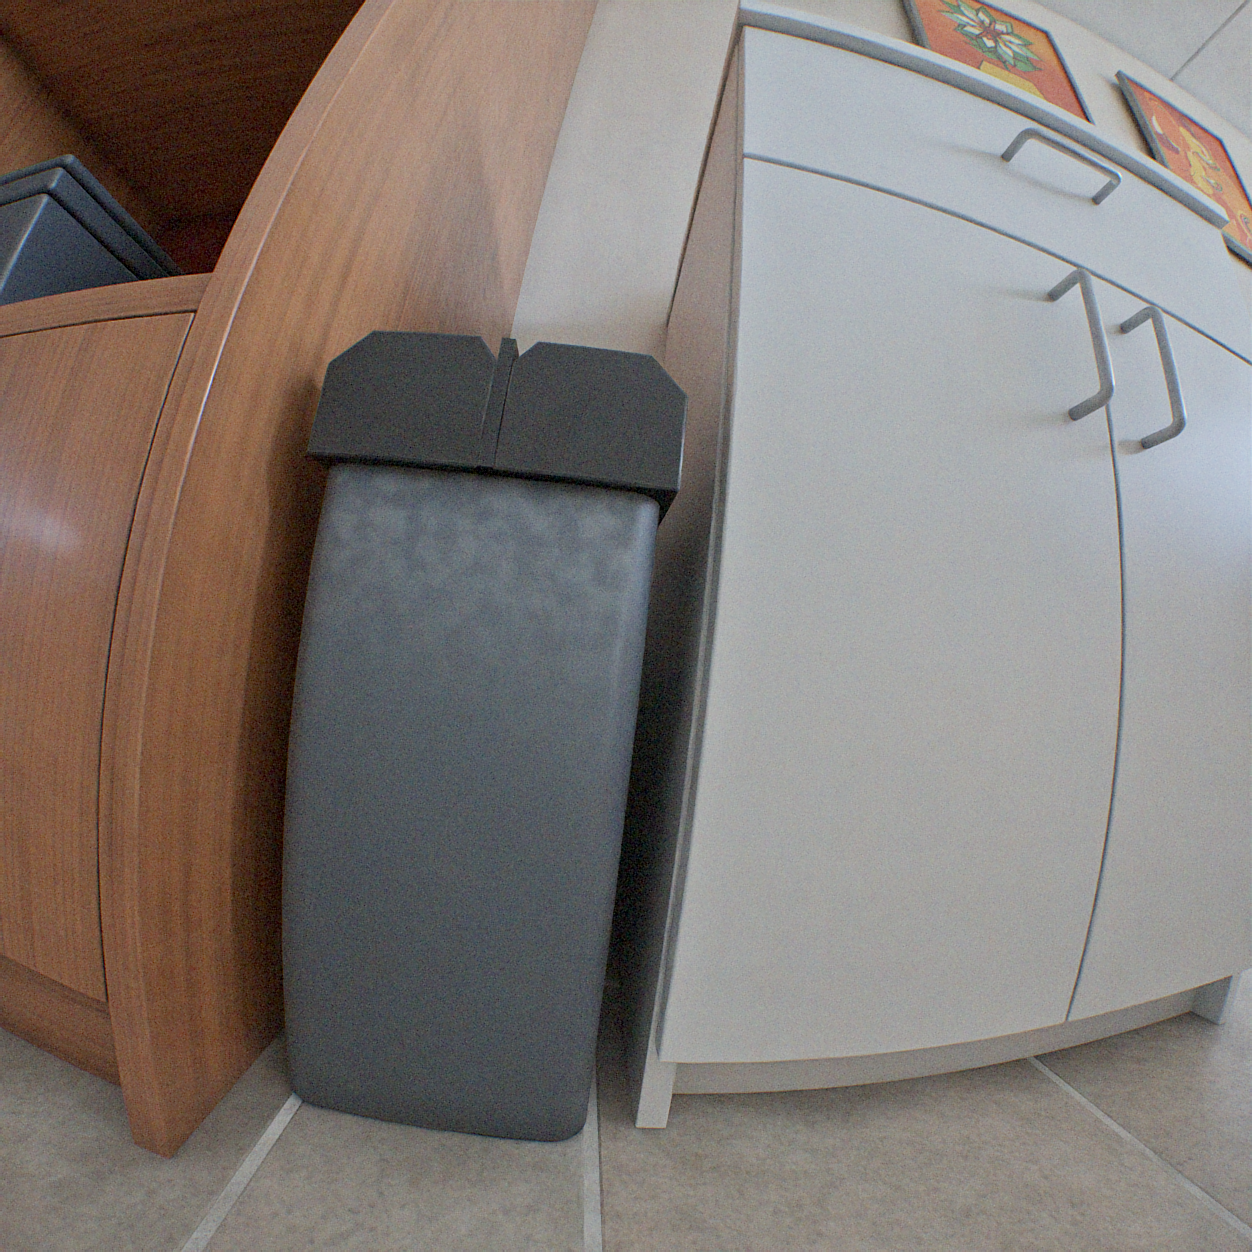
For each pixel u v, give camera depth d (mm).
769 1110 257
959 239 272
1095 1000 239
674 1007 228
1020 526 257
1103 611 257
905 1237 159
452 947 224
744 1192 196
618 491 242
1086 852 246
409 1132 214
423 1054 220
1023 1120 223
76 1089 164
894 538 252
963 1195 177
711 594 258
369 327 305
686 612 313
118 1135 151
